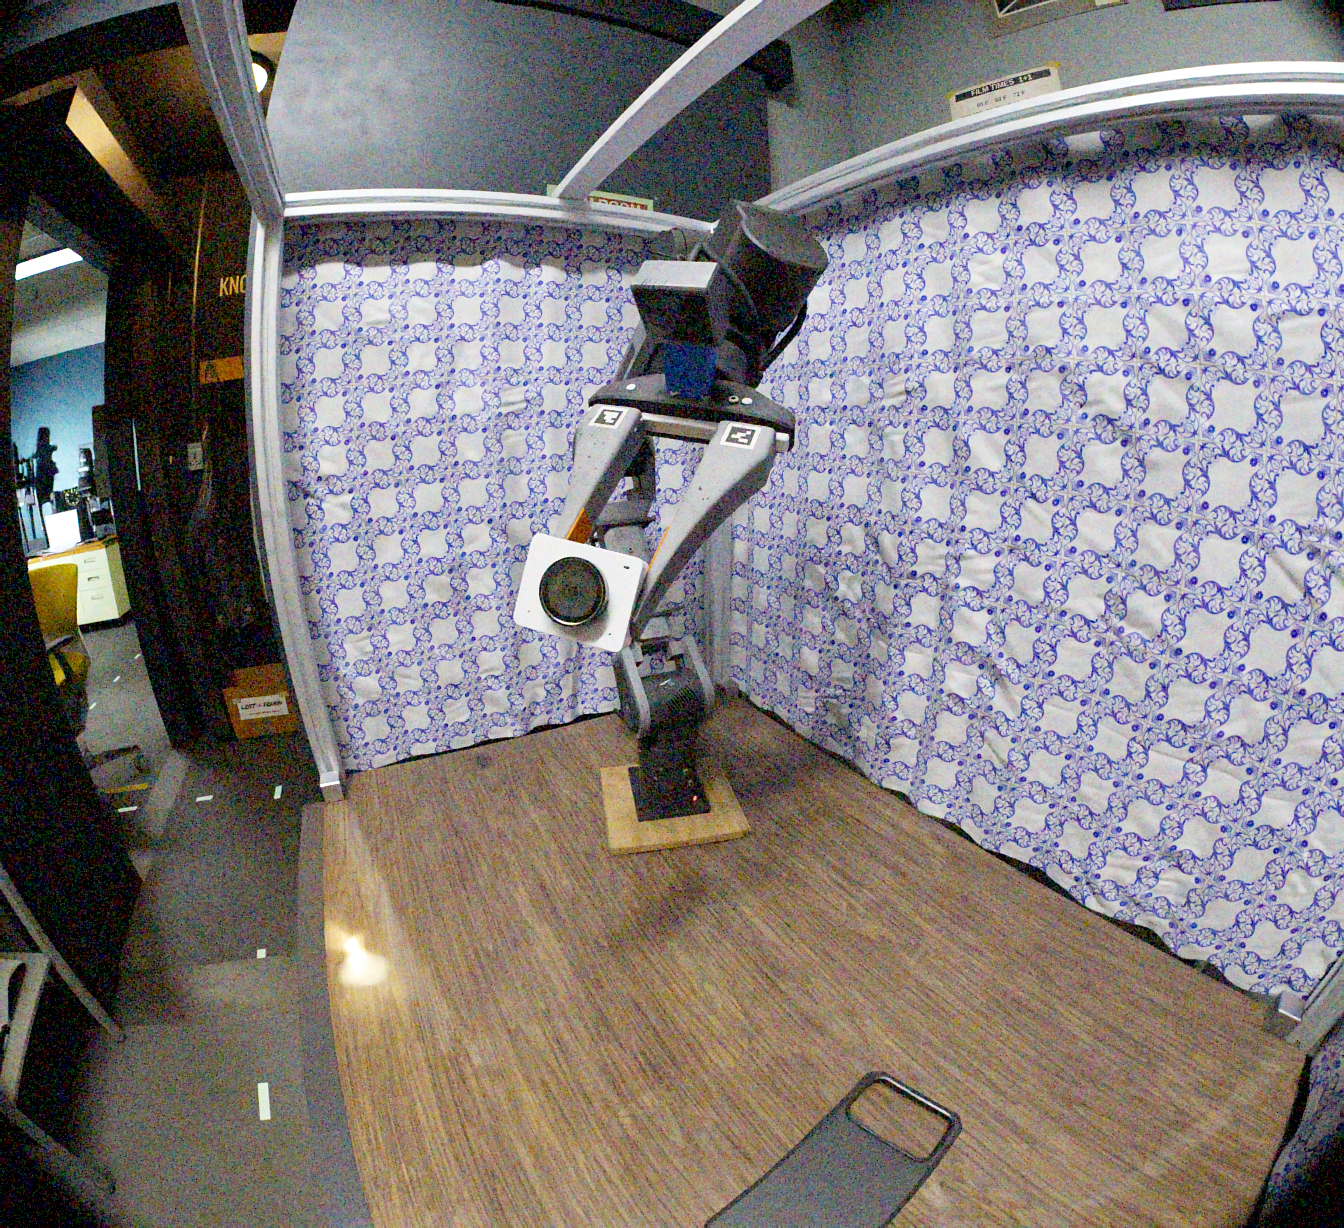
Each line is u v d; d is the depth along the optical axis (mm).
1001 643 470
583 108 799
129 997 659
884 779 611
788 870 493
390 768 647
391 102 632
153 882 1057
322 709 567
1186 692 308
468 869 486
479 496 658
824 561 666
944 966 355
